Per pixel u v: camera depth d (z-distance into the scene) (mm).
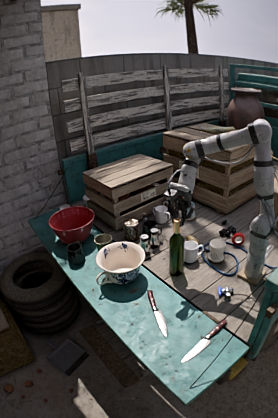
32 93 1799
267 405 1275
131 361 1659
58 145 2081
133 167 1861
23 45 1602
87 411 1390
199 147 1120
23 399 1430
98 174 1799
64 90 1775
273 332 1471
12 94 1710
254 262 1224
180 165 2018
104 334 1876
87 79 1845
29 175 2021
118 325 1127
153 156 2482
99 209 1838
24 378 1589
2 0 1340
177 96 2614
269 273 1227
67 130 1916
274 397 1314
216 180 1786
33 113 1862
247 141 1020
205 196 1922
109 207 1711
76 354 1804
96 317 2130
